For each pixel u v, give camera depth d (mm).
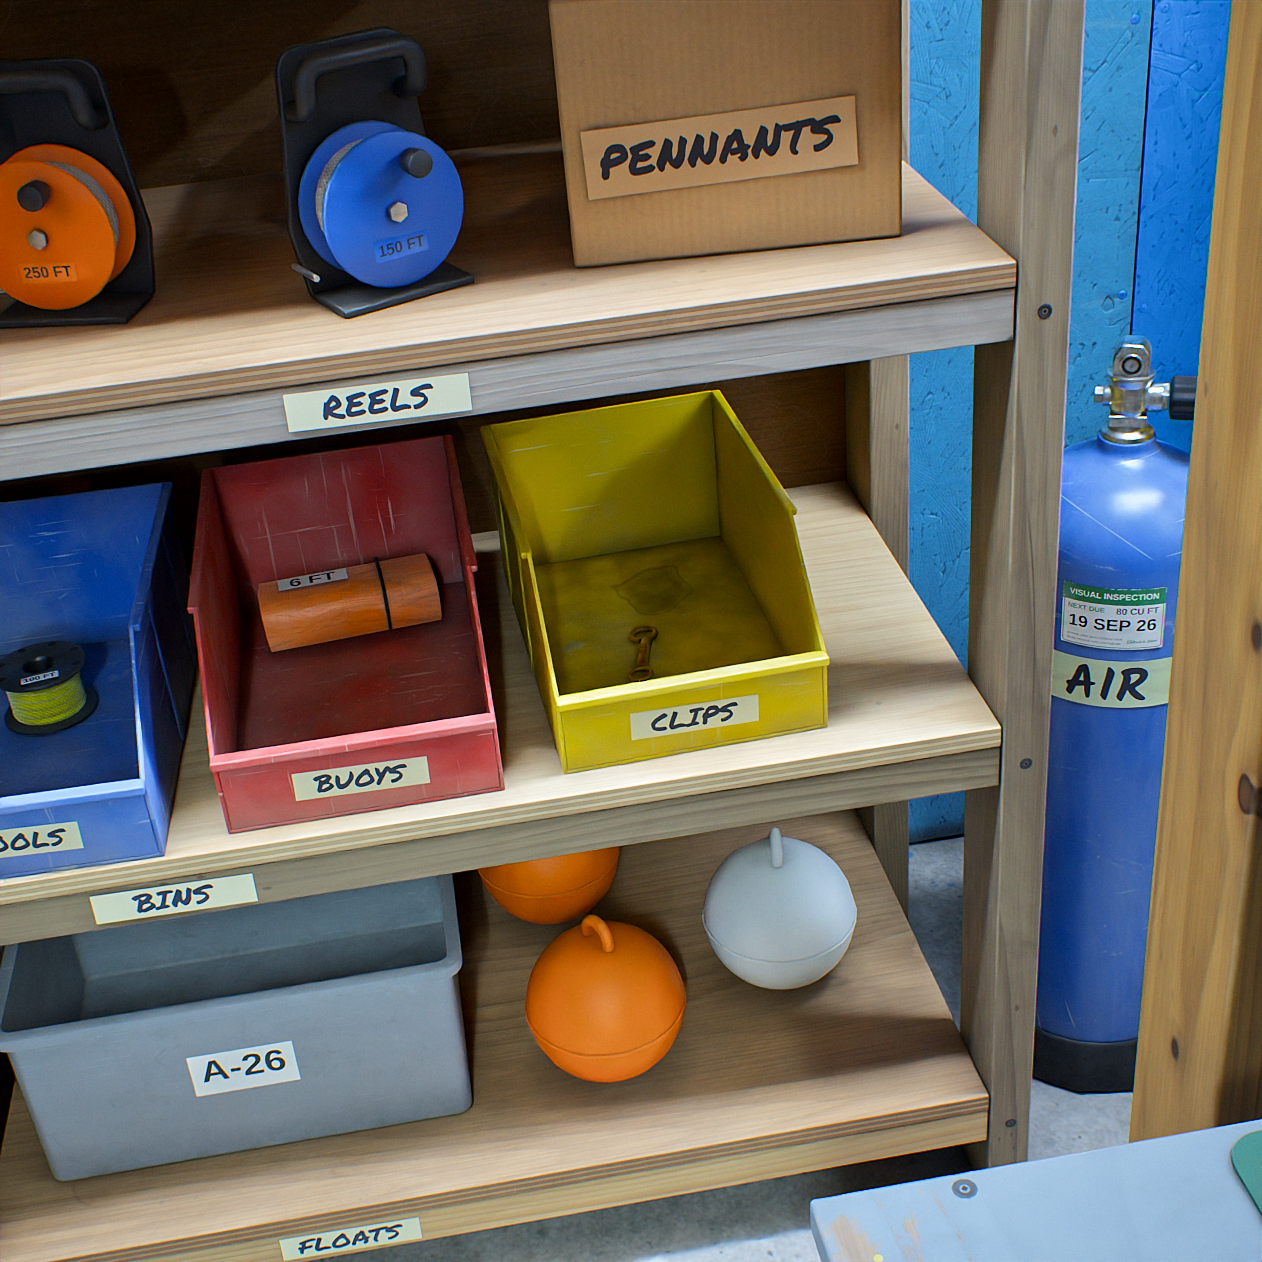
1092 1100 1726
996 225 1201
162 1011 1475
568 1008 1534
